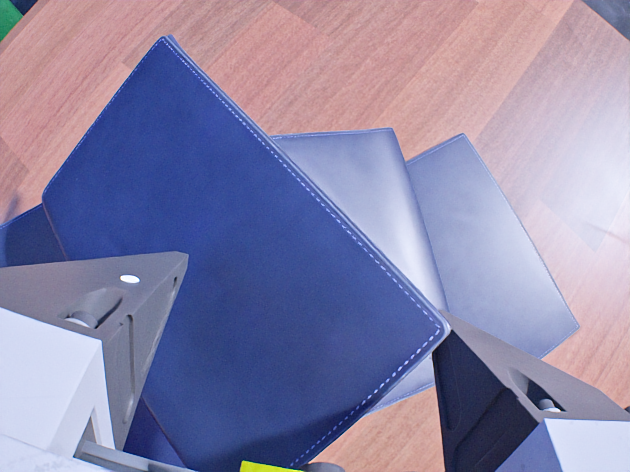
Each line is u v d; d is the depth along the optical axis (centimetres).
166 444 22.3
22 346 5.4
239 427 12.0
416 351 10.5
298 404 11.4
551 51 29.5
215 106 14.5
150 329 9.3
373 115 29.0
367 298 11.2
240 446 11.8
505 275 26.8
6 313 5.8
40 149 29.2
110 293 8.3
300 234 12.2
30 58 30.4
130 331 7.8
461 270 26.7
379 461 26.0
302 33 29.9
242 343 12.4
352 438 26.2
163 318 10.9
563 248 27.5
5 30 69.6
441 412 10.8
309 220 12.3
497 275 26.8
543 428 6.7
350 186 24.9
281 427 11.5
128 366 8.2
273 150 13.3
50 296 7.2
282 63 29.6
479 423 9.0
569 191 28.0
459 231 27.1
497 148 28.5
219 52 29.8
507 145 28.5
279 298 12.1
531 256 27.0
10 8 67.2
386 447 26.1
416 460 25.9
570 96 29.0
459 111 28.9
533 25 29.9
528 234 27.3
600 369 26.3
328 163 24.6
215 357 12.7
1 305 6.2
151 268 10.4
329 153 24.8
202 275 13.3
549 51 29.5
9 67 30.4
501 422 8.1
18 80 30.1
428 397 26.5
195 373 12.8
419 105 29.0
